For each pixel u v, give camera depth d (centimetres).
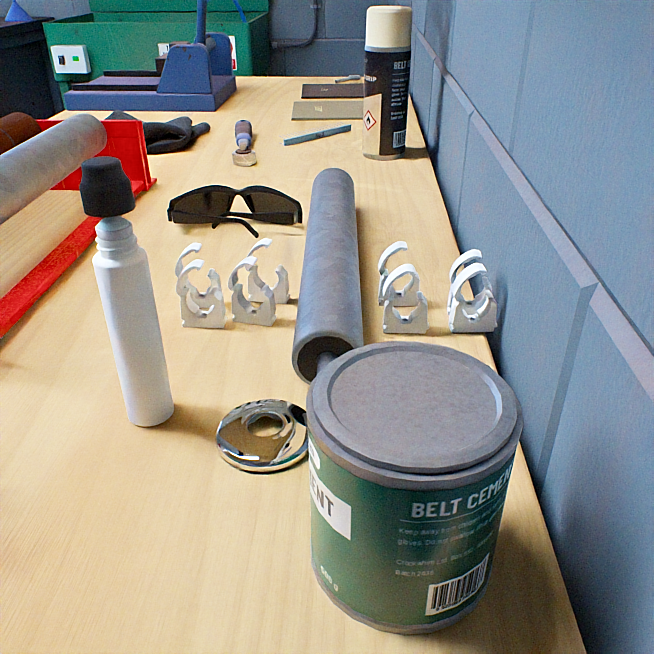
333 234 53.3
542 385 37.3
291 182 81.2
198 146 96.9
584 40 31.6
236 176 83.5
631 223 25.7
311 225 57.5
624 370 25.8
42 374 44.1
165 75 115.1
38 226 68.4
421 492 22.4
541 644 26.6
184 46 112.3
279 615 27.8
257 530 32.0
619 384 26.2
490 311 47.6
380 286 51.4
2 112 262.2
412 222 68.7
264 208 68.1
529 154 41.4
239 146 91.9
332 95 129.2
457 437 23.6
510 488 34.4
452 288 47.5
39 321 50.5
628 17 26.4
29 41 275.0
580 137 31.8
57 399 41.6
